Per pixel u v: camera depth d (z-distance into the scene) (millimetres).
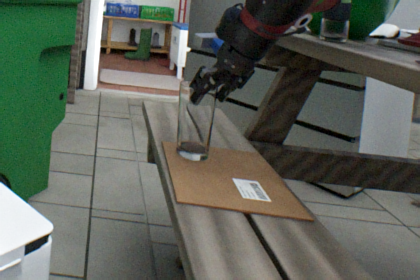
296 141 1842
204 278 521
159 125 1098
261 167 869
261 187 777
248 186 776
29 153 1425
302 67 1086
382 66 634
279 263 567
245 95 2062
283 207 708
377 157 1092
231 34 757
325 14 864
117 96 2969
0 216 574
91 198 1520
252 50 743
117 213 1432
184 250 587
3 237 528
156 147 947
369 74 663
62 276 1103
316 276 542
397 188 1077
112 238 1288
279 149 1098
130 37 5035
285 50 1088
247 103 2093
